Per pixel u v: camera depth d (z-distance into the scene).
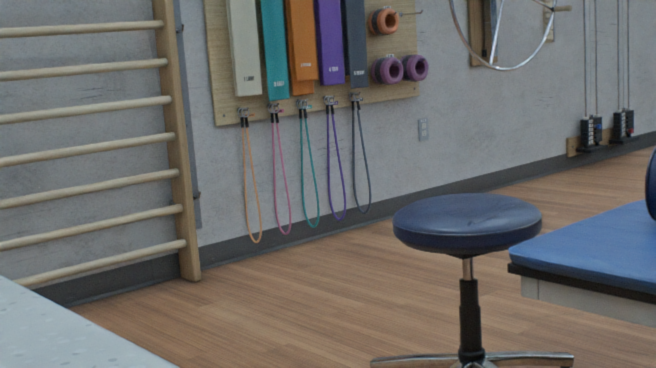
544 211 4.120
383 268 3.344
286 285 3.210
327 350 2.527
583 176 4.931
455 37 4.412
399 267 3.342
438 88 4.363
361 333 2.648
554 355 2.120
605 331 2.520
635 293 1.324
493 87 4.657
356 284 3.160
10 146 2.942
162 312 2.994
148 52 3.257
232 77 3.498
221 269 3.498
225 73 3.473
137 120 3.253
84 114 3.010
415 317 2.757
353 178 4.014
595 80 5.185
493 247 1.856
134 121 3.245
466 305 2.040
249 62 3.456
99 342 0.170
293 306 2.957
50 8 2.989
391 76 4.007
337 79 3.781
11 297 0.206
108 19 3.136
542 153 5.016
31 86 2.970
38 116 2.889
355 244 3.748
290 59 3.647
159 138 3.204
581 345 2.426
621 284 1.330
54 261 3.086
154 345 2.673
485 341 2.509
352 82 3.842
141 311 3.023
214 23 3.417
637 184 4.597
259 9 3.555
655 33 5.746
